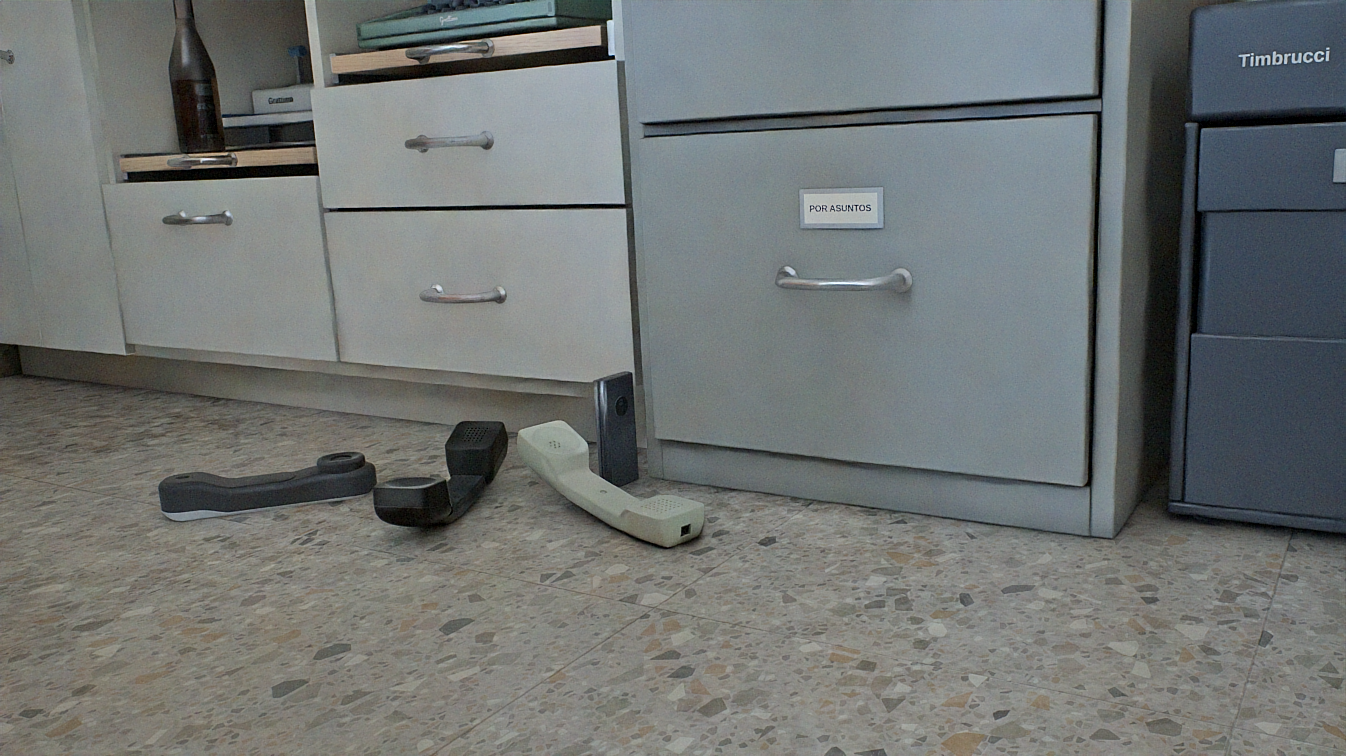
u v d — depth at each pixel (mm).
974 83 936
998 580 897
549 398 1398
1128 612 828
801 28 1006
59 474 1352
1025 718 688
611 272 1213
